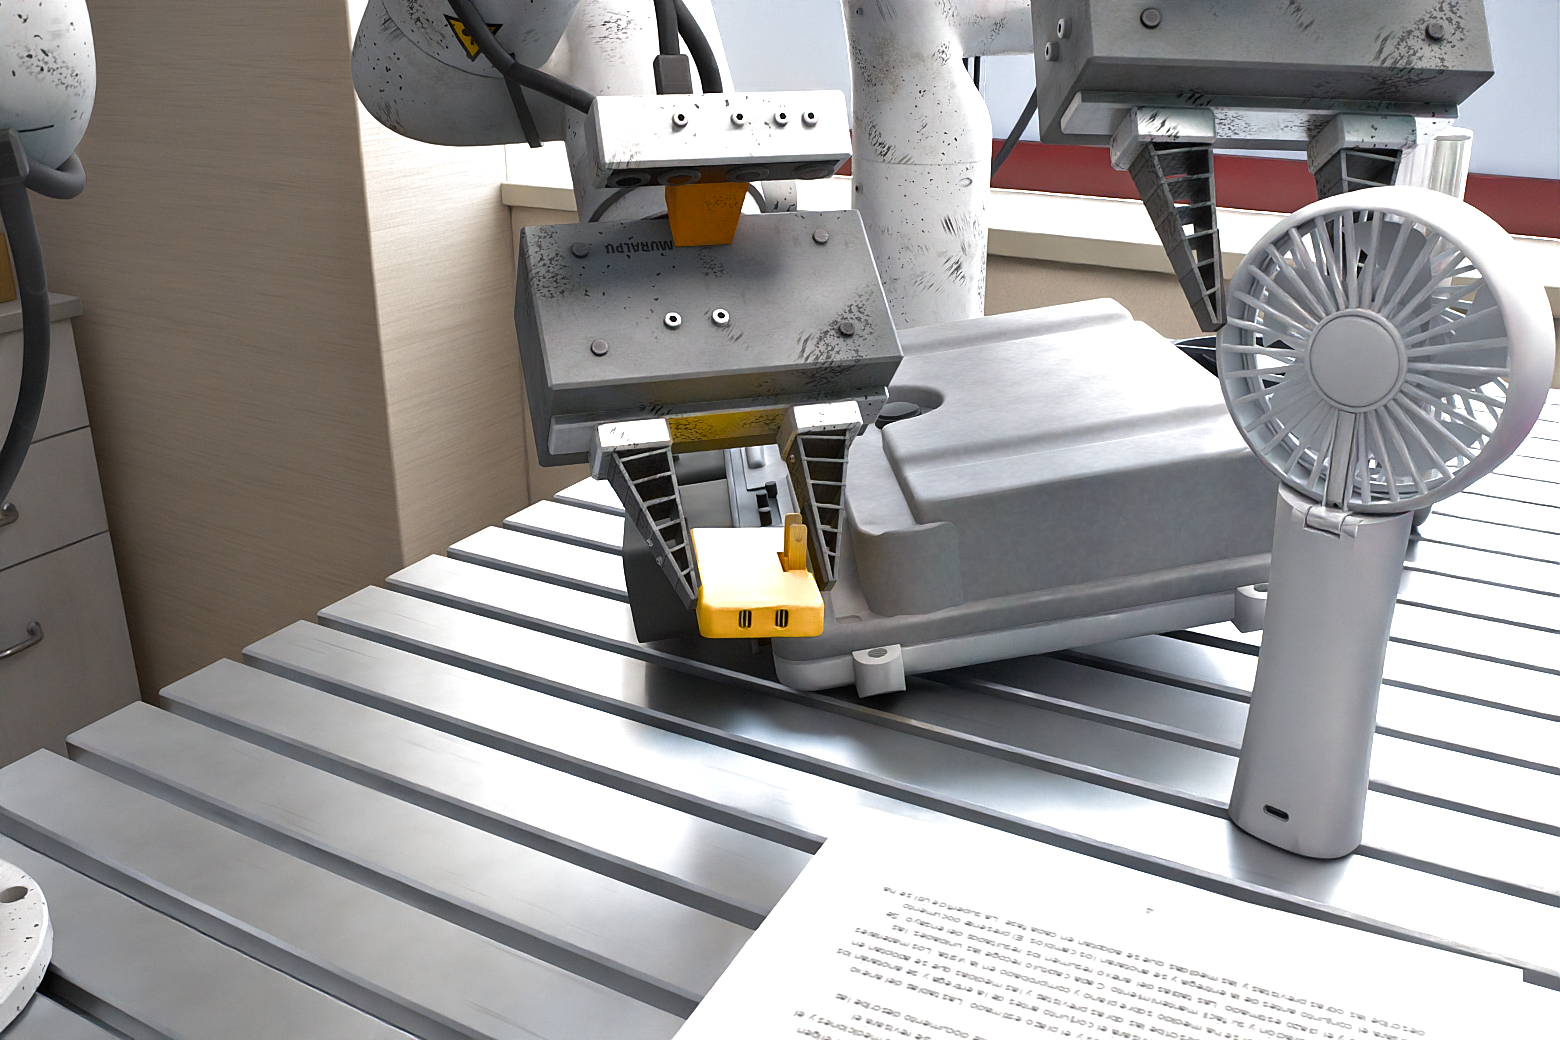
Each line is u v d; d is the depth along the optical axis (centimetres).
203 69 171.2
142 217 186.4
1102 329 73.4
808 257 53.8
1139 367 66.7
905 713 55.6
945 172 91.5
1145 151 44.5
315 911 43.9
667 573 50.3
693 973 41.2
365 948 42.2
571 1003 40.0
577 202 56.5
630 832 48.0
